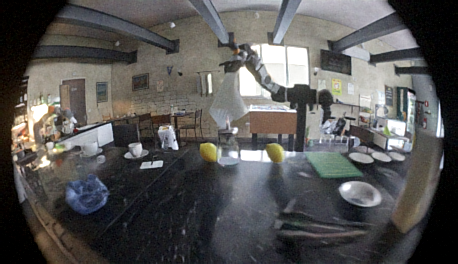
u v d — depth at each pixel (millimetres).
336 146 3684
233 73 630
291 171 533
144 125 4622
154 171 555
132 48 3979
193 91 4151
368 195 323
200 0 1485
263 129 2701
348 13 2182
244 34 3547
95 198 298
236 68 672
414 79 2500
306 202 366
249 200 397
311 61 3488
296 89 938
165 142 1945
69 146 789
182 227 305
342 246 210
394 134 1796
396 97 3114
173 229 297
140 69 4151
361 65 3185
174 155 707
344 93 3551
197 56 3871
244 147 3830
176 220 325
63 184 390
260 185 462
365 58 2965
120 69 4222
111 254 200
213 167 587
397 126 2803
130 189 432
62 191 348
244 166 589
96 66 3526
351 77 3375
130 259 203
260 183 473
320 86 3625
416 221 143
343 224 248
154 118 3317
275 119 2627
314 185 436
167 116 3274
